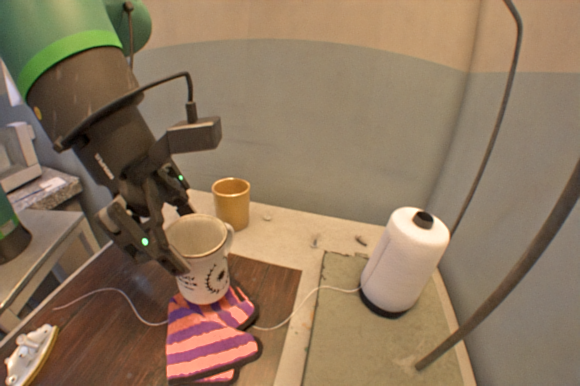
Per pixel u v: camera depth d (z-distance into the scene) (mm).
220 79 482
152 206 175
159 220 177
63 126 110
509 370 143
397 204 532
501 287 121
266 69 451
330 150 509
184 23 425
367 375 199
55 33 83
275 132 518
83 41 100
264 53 434
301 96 465
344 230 490
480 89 307
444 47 338
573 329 92
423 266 220
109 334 213
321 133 495
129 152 153
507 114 238
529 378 114
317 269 381
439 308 279
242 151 562
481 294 245
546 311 128
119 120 144
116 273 306
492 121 276
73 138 131
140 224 175
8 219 303
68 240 452
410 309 282
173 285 312
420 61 367
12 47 70
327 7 360
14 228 321
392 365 208
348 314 278
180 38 446
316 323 264
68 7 84
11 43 68
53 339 171
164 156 174
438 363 201
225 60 457
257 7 385
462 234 335
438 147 440
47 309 206
